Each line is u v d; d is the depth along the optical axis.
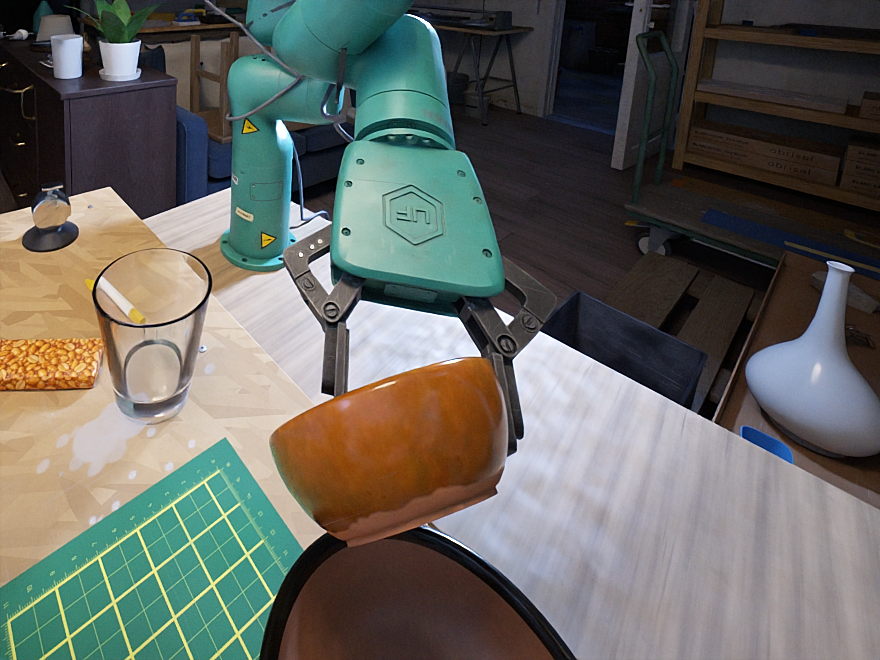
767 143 2.736
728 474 0.427
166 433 0.371
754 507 0.401
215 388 0.412
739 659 0.311
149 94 1.679
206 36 2.991
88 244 0.620
